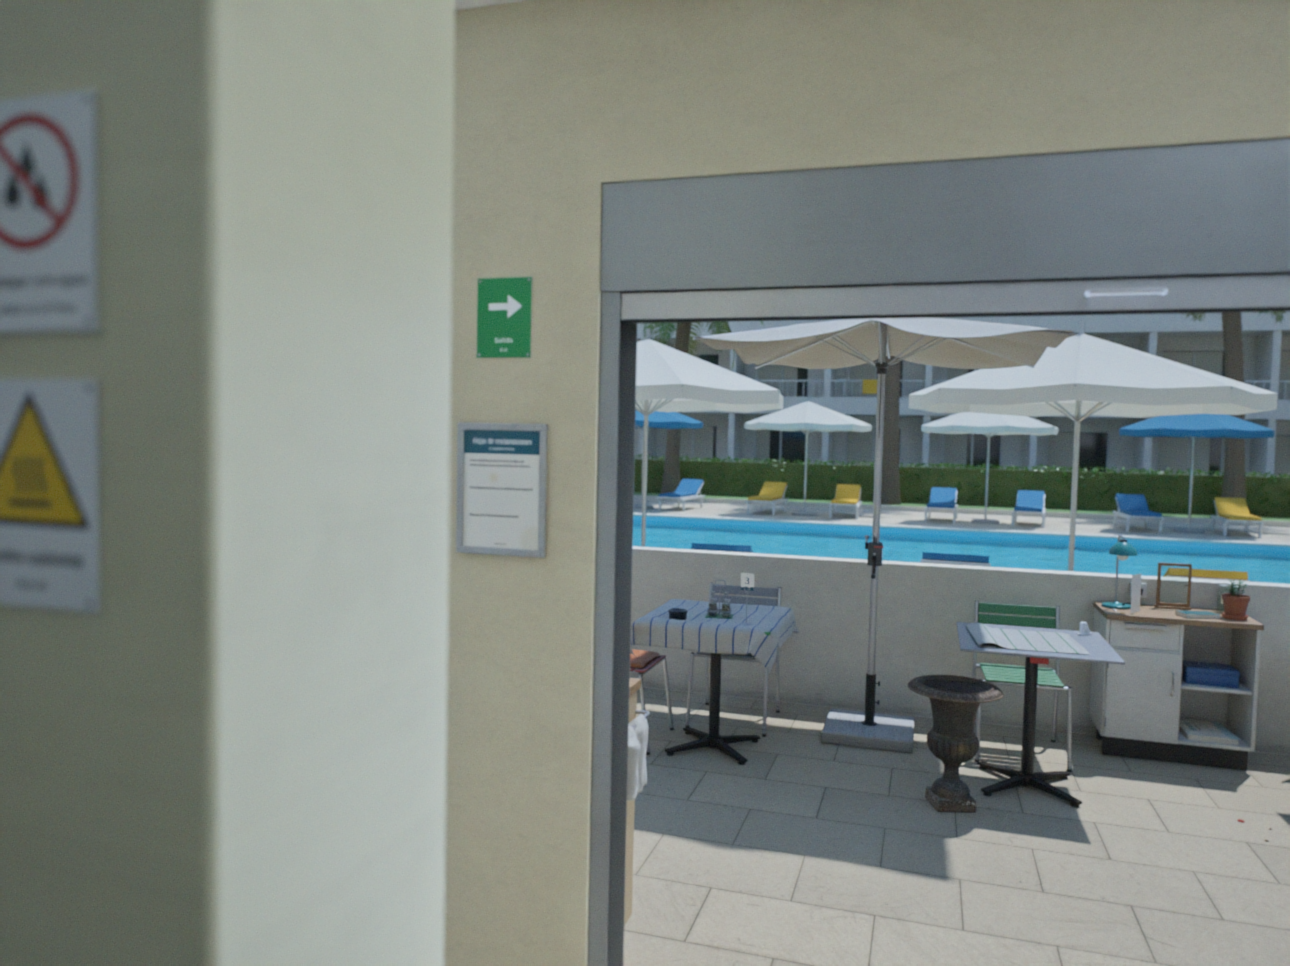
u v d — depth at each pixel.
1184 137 1.853
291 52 0.827
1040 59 1.926
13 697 0.828
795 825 4.081
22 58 0.794
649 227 2.200
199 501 0.757
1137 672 5.000
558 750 2.319
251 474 0.798
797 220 2.096
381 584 0.995
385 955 1.029
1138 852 3.882
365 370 0.952
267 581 0.822
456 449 2.371
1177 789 4.622
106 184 0.773
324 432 0.892
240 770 0.798
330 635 0.912
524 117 2.277
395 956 1.049
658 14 2.166
